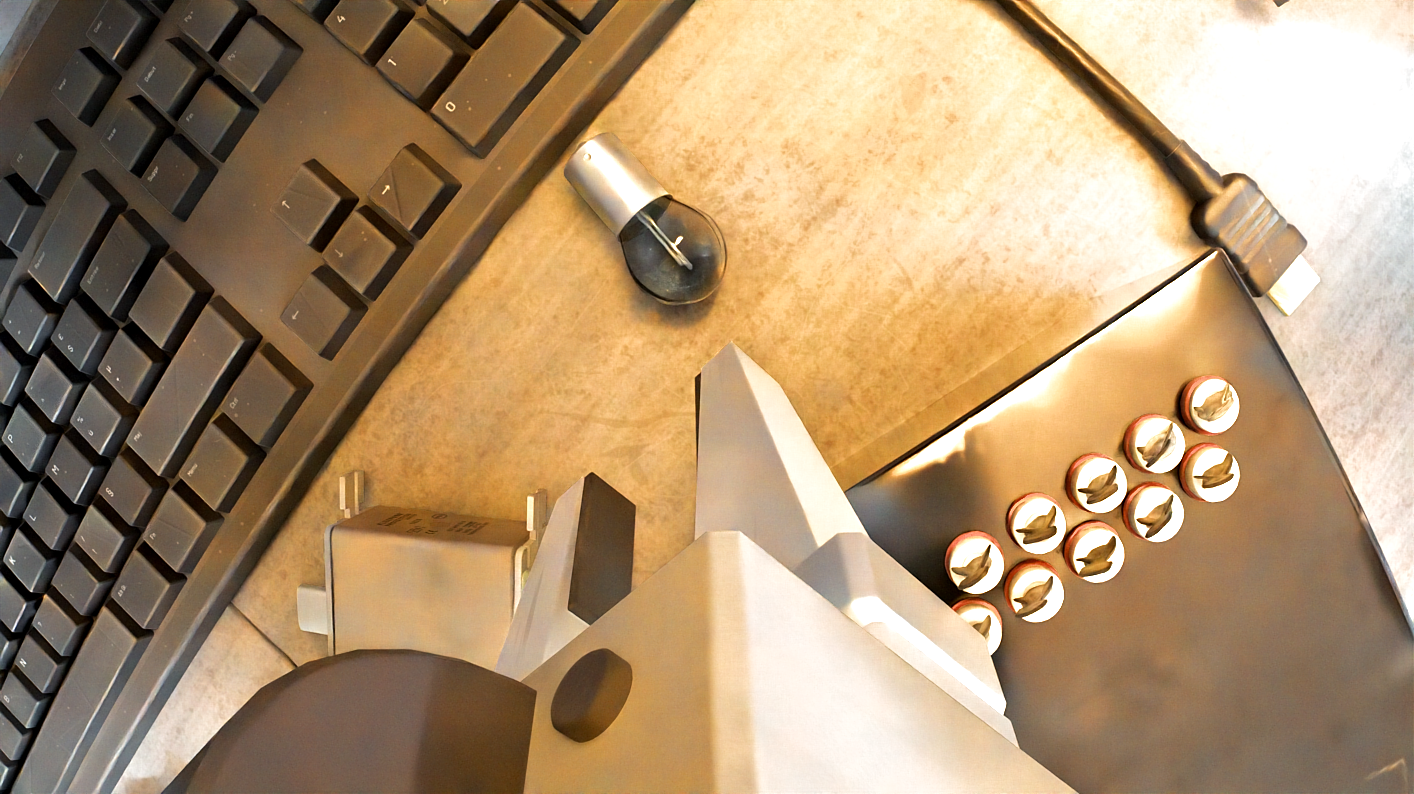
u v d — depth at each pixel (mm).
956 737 70
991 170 235
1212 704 141
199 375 238
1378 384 229
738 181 242
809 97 238
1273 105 224
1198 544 141
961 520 147
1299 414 138
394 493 260
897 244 239
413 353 255
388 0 221
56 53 234
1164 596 143
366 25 222
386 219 237
